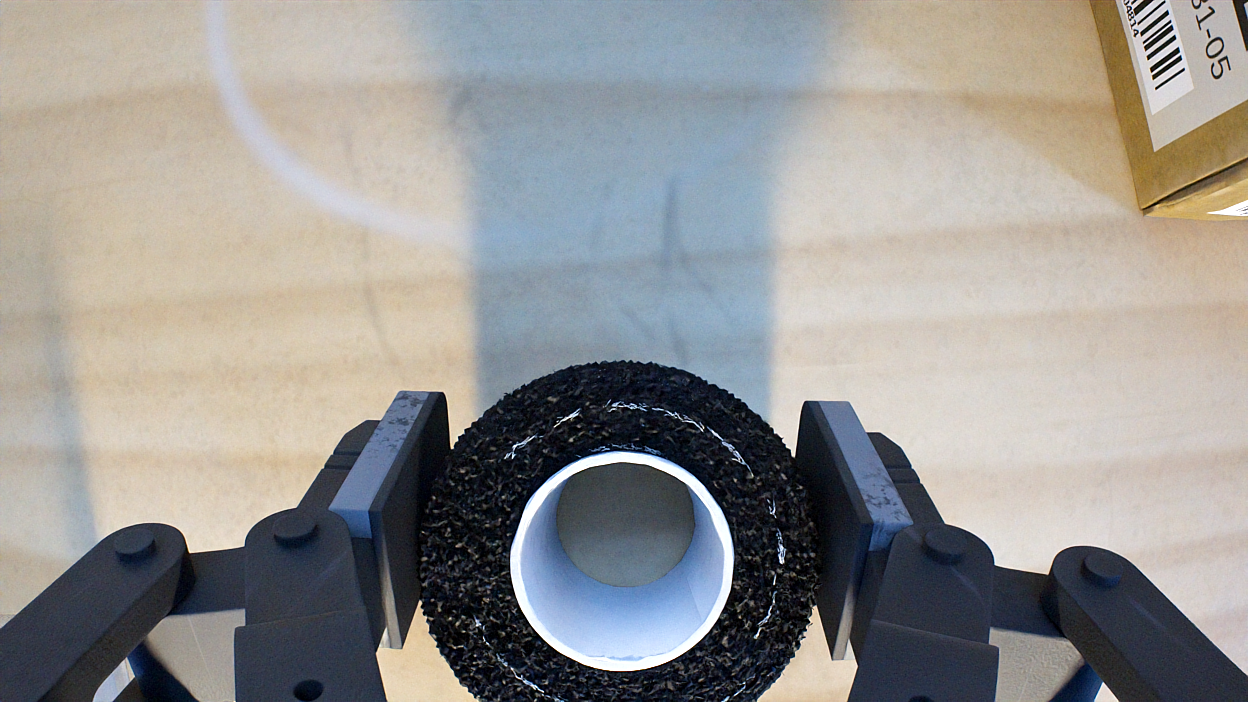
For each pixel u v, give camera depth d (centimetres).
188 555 8.2
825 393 15.7
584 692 10.4
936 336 15.8
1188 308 15.6
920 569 8.1
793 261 16.0
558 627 11.0
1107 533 15.2
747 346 15.9
